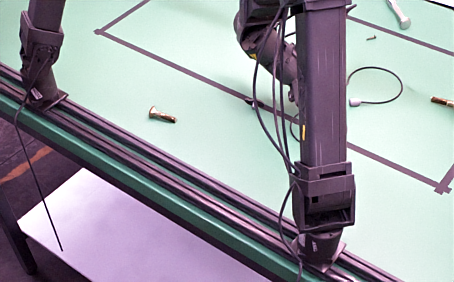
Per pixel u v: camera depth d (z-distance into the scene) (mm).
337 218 752
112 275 1653
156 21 1221
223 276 1637
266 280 1623
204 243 1712
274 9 850
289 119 1013
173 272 1652
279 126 1003
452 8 1554
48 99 1014
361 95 1047
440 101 1014
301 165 713
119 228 1760
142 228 1756
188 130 1005
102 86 1090
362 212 877
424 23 1180
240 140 985
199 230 935
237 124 1010
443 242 836
